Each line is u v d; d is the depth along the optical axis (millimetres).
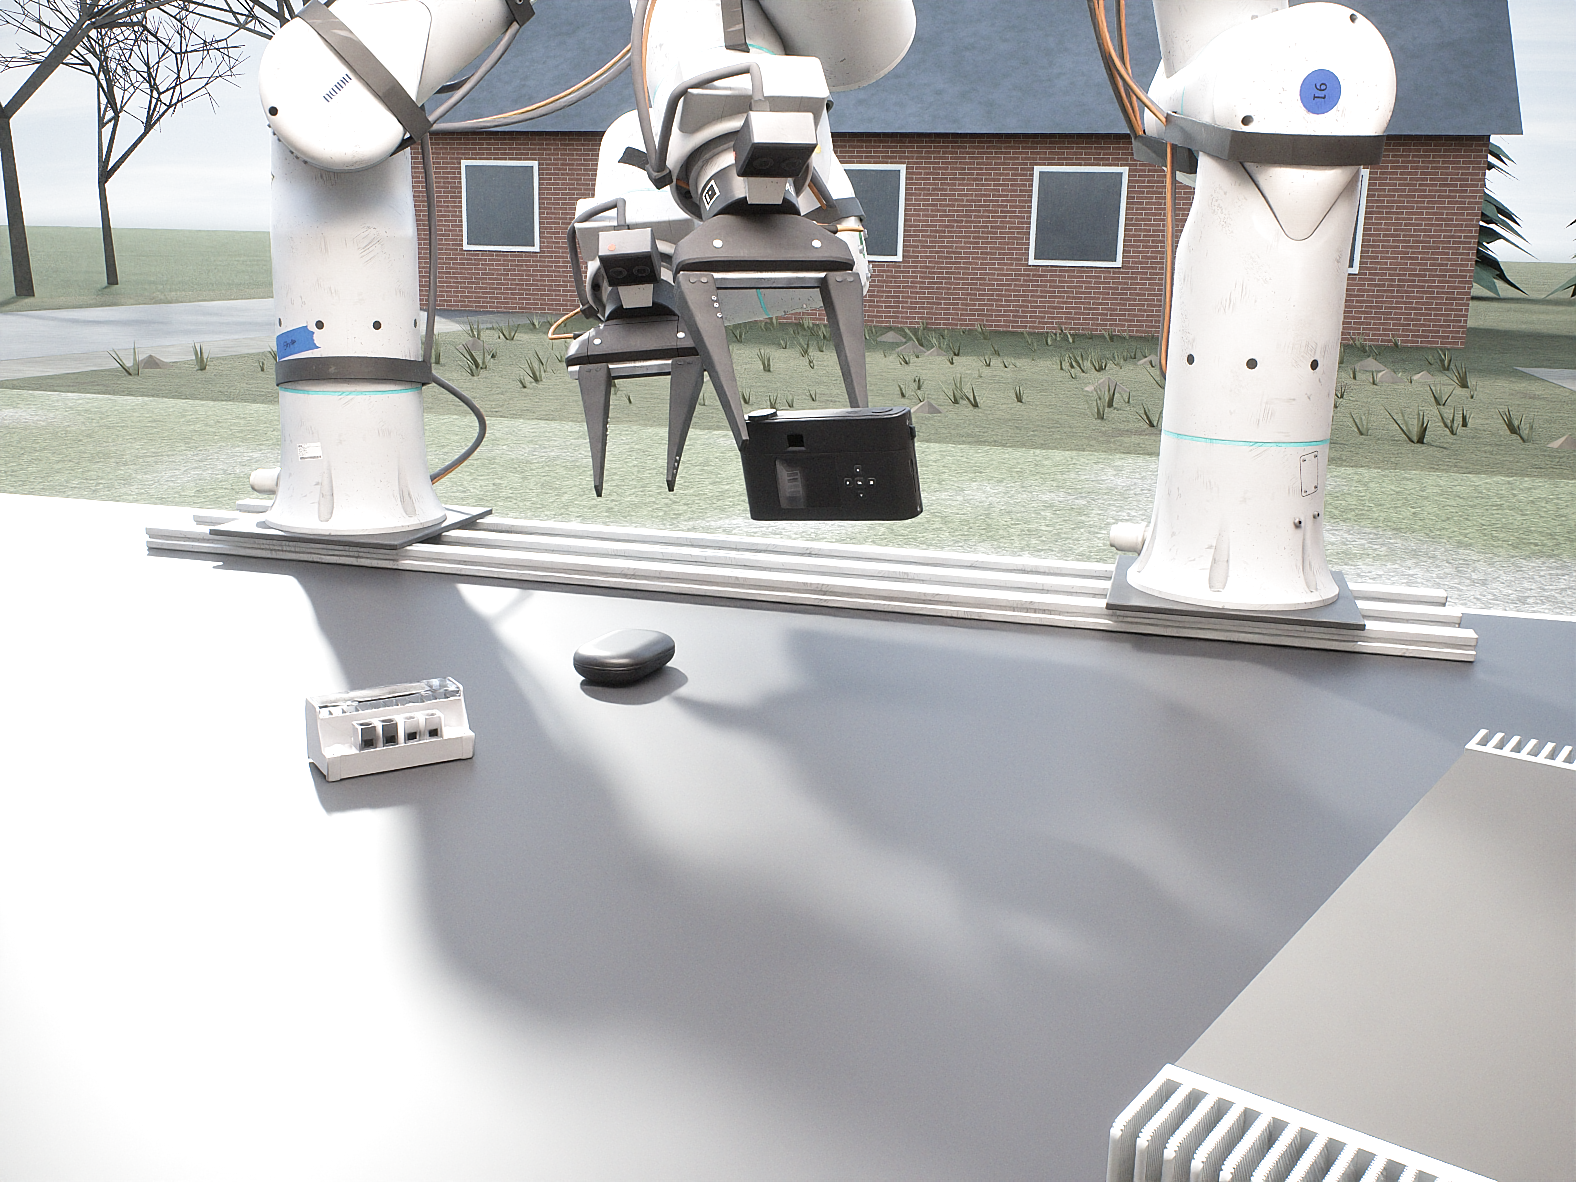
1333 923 363
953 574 1217
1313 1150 271
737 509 6506
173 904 637
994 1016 561
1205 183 1070
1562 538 6283
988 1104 503
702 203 970
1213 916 649
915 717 912
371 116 1171
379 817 737
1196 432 1104
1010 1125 492
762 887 668
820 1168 466
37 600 1144
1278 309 1061
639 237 1116
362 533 1289
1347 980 335
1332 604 1116
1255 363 1072
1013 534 6090
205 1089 501
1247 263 1059
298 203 1260
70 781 775
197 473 7118
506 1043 534
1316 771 834
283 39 1143
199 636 1054
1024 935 627
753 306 1322
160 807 743
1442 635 1064
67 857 682
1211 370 1088
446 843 708
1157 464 8158
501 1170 462
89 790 763
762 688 963
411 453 1324
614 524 6103
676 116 957
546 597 1191
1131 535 1185
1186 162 1128
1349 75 1016
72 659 992
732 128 948
